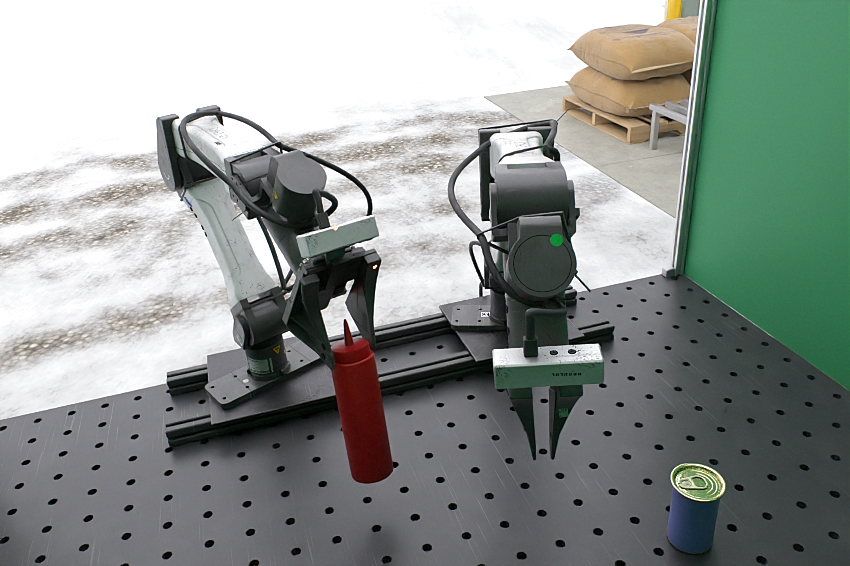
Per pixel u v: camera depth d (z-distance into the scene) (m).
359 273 0.844
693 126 1.284
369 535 0.892
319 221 0.772
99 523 0.938
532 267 0.590
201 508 0.951
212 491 0.977
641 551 0.844
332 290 0.854
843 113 0.992
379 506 0.934
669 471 0.957
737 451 0.982
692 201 1.359
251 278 1.066
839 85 0.989
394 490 0.957
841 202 1.025
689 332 1.249
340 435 1.064
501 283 0.647
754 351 1.187
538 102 6.064
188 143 0.878
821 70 1.014
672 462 0.971
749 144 1.182
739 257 1.261
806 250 1.107
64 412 1.157
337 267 0.811
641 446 1.003
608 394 1.110
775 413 1.046
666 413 1.062
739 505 0.897
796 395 1.080
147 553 0.889
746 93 1.165
